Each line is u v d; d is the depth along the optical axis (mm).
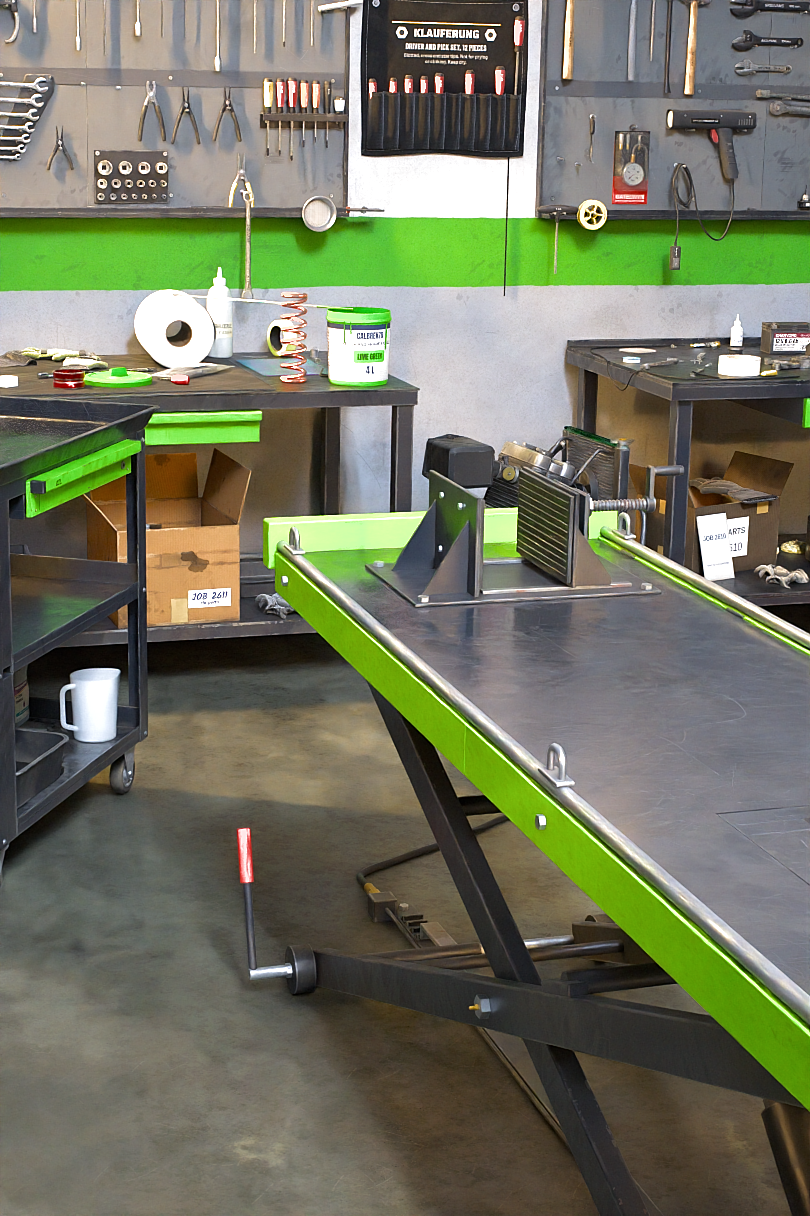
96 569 4956
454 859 3233
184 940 4176
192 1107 3501
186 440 5618
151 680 5953
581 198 6655
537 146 6589
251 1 6203
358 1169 3313
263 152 6322
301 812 4916
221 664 6129
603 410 6875
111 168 6158
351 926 4263
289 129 6328
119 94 6156
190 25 6168
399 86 6410
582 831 2448
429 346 6647
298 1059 3681
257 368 6072
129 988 3951
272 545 3833
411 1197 3233
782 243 6921
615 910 2363
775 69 6732
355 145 6422
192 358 6027
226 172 6303
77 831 4761
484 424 6765
